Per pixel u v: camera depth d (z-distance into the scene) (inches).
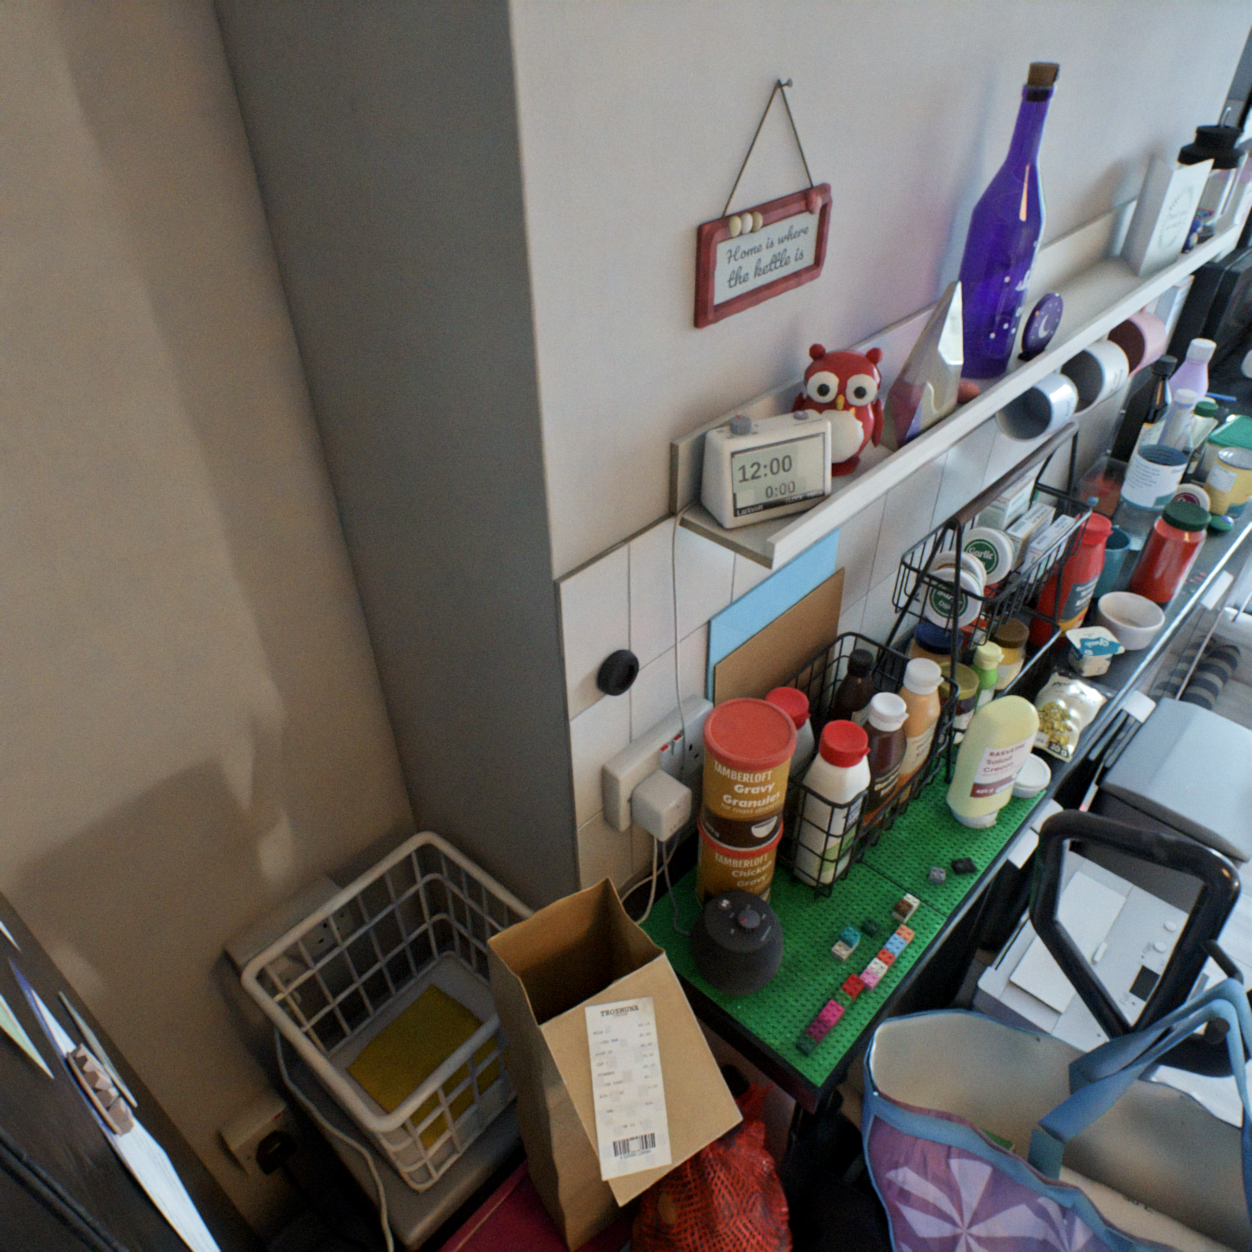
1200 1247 34.58
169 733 36.86
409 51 22.31
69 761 34.21
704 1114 29.34
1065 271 49.15
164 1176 19.82
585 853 38.07
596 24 21.31
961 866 42.47
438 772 44.54
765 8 25.06
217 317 31.12
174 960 42.35
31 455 28.77
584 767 34.98
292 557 37.52
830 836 38.26
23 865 34.67
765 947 36.21
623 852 40.65
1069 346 42.20
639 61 22.69
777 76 26.59
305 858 45.81
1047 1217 31.95
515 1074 35.96
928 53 31.67
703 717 38.37
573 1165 36.16
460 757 41.65
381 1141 38.32
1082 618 54.56
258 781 41.38
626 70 22.52
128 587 32.96
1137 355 56.93
